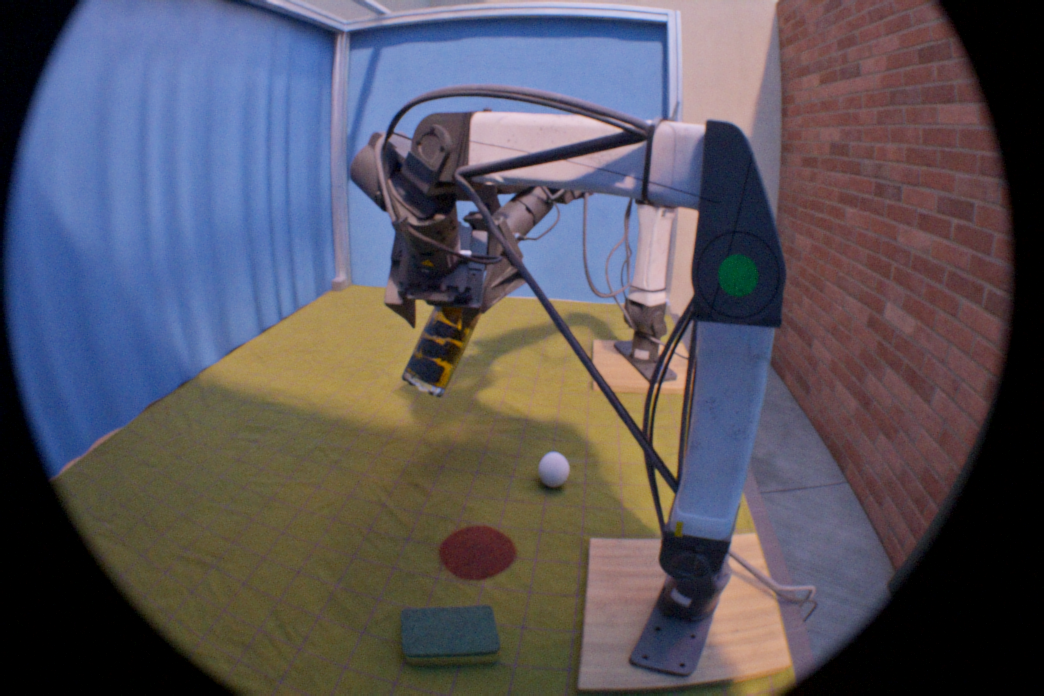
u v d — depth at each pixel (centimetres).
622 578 41.9
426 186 37.4
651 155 27.9
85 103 46.9
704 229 26.1
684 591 31.8
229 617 31.0
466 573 44.6
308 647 30.6
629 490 59.8
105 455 49.7
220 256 93.8
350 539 48.4
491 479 63.0
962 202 82.2
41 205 41.3
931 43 83.6
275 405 77.5
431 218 40.3
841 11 141.9
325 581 40.6
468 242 51.3
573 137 31.6
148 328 69.6
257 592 36.1
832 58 161.5
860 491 121.1
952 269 88.5
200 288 85.8
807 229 208.3
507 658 32.8
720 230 25.6
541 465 60.7
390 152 41.9
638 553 45.6
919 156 104.8
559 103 27.2
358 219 149.1
